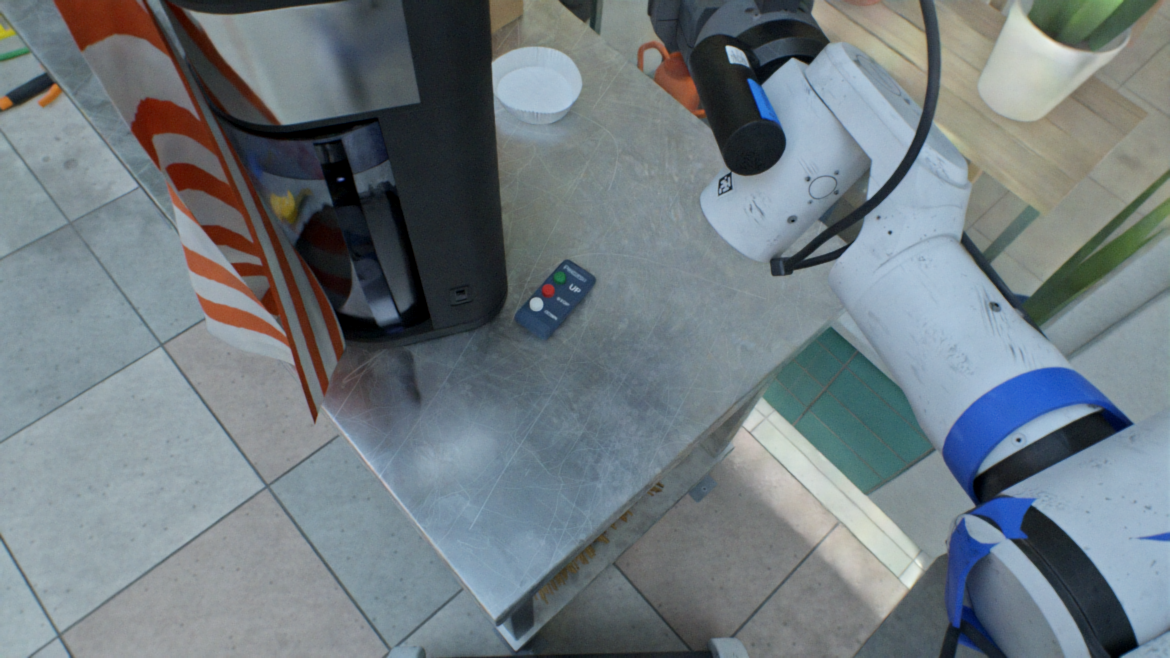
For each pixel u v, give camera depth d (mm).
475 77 461
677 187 827
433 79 439
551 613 1162
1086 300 889
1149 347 839
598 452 679
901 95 402
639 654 1165
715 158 852
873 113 369
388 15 391
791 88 410
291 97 419
